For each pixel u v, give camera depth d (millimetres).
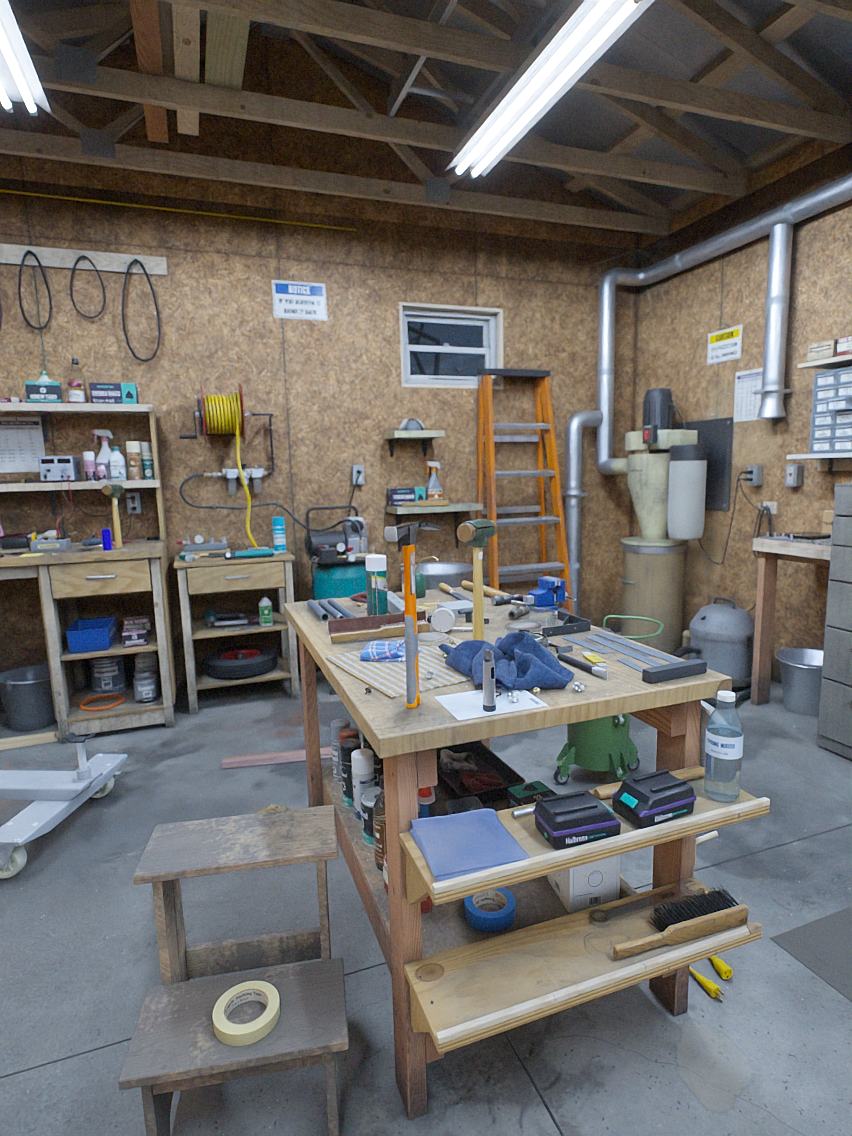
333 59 3537
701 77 2996
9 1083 1315
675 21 2783
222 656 3551
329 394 3780
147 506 3522
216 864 1213
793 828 2156
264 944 1403
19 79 2164
